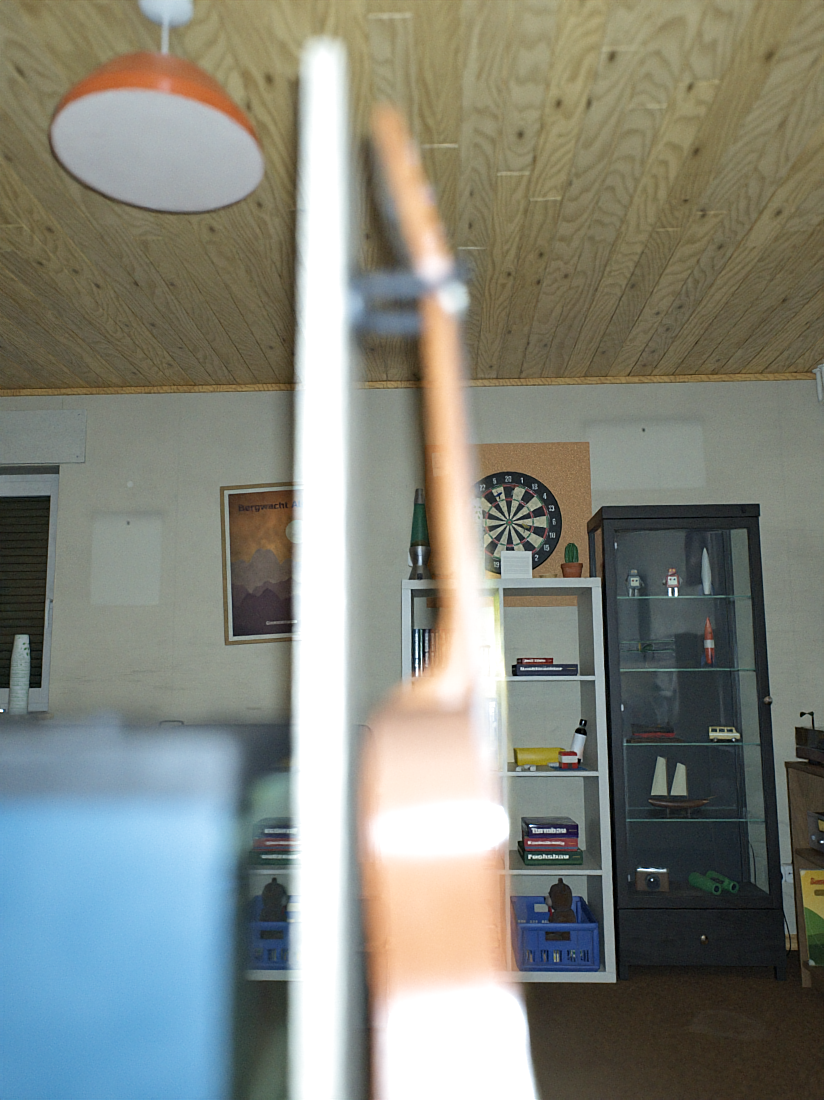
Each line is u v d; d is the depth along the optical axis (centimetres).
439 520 377.4
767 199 240.0
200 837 48.7
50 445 388.2
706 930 314.7
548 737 364.2
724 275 285.7
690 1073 241.5
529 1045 260.5
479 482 375.0
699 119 205.0
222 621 376.5
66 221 248.8
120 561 382.0
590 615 336.2
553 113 202.4
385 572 376.5
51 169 223.2
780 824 355.7
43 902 48.6
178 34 177.3
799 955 309.2
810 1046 258.3
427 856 52.1
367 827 331.2
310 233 61.2
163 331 328.6
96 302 303.1
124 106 147.3
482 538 345.0
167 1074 47.1
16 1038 47.7
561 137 211.5
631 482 377.3
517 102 198.5
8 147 213.8
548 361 363.1
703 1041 262.4
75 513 385.8
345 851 62.1
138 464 387.6
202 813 48.9
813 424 377.5
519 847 342.5
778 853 317.2
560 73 188.9
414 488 381.0
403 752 55.9
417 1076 50.2
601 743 324.3
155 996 47.7
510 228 254.5
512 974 314.6
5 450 388.7
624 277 286.5
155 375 376.3
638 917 316.2
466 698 62.7
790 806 315.6
